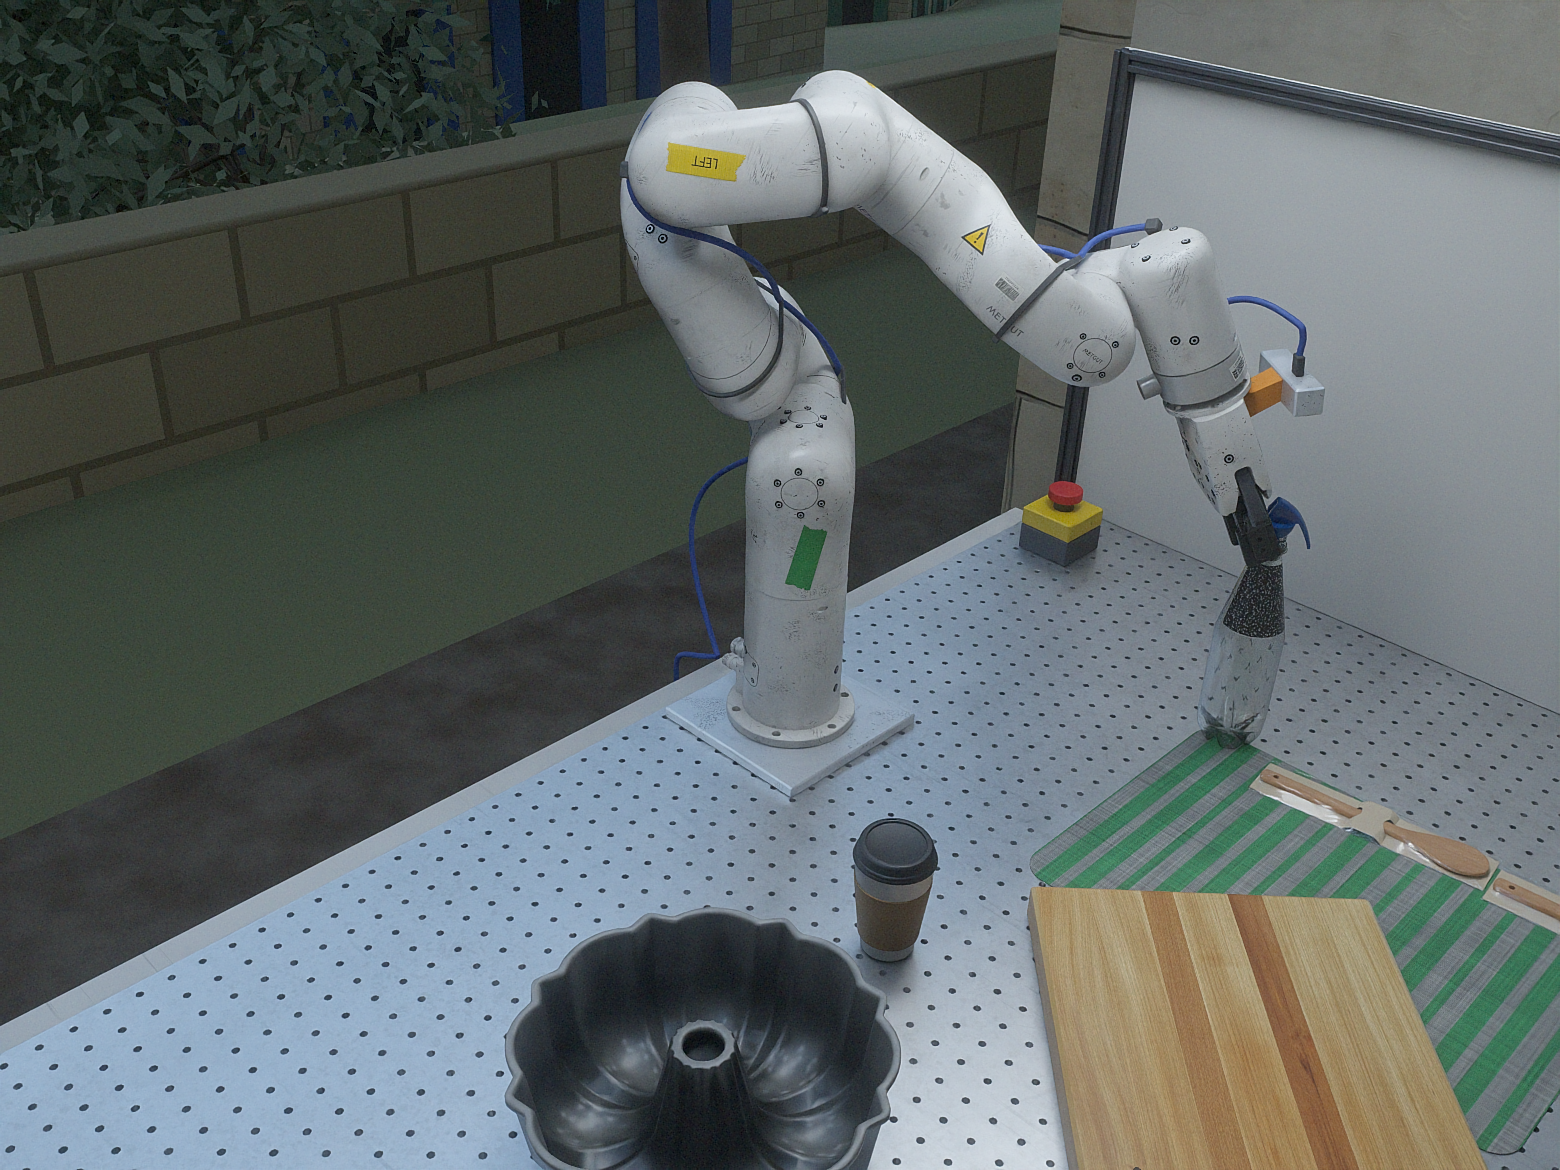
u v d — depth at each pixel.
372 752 2.942
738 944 1.127
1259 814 1.394
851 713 1.473
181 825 2.739
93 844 2.687
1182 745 1.481
